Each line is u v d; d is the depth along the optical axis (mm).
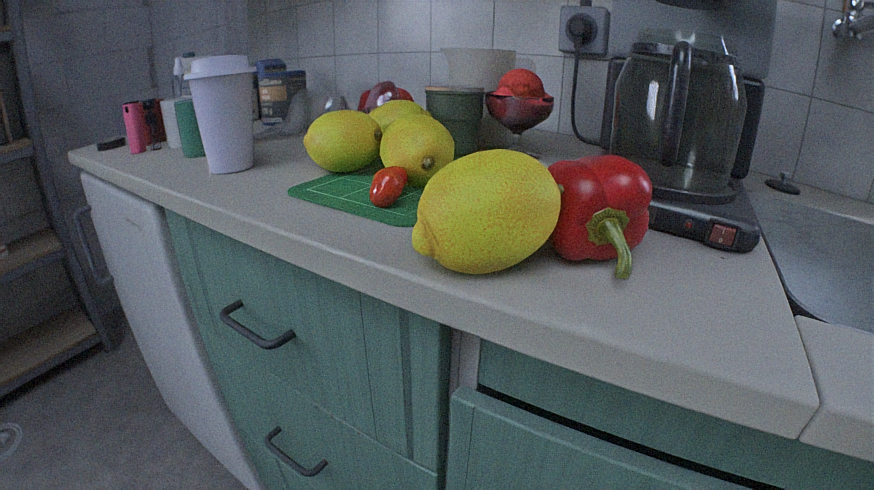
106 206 691
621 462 250
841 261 422
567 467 276
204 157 584
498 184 224
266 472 741
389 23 863
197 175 487
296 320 401
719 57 272
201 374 676
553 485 292
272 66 921
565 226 256
